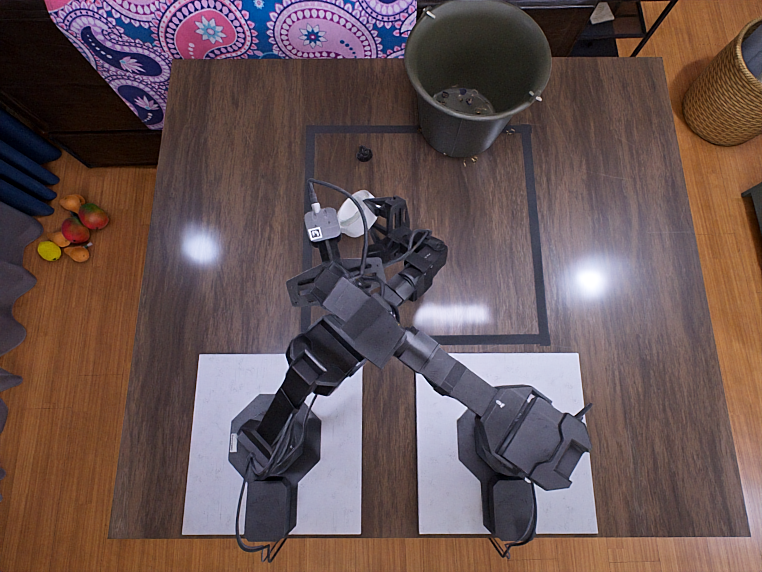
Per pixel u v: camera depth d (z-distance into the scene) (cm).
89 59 126.2
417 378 96.3
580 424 51.6
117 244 185.0
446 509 89.9
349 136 112.4
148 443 94.4
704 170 192.7
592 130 112.7
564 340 99.6
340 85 116.1
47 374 172.0
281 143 112.0
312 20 114.7
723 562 155.5
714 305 178.0
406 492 92.0
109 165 188.9
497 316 101.0
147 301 102.0
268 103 114.9
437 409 94.7
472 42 102.3
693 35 210.0
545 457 51.2
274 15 113.5
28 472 163.3
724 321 176.4
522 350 99.1
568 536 89.9
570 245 105.1
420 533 88.8
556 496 90.4
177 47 122.4
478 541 157.3
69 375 171.9
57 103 147.6
